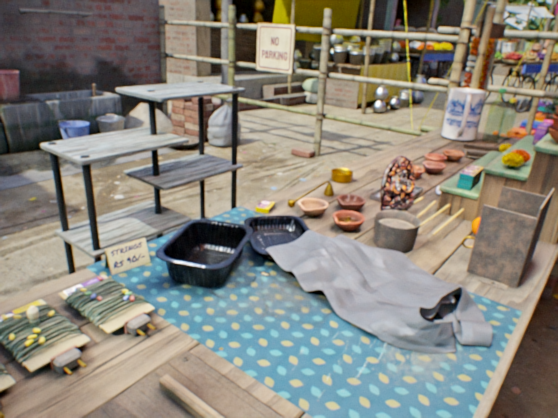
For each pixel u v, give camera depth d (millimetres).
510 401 1651
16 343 612
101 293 722
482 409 569
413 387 598
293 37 4438
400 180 1053
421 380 611
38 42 4643
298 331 696
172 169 1967
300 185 1338
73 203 3179
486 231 851
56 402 546
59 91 4955
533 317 2156
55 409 537
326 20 4136
